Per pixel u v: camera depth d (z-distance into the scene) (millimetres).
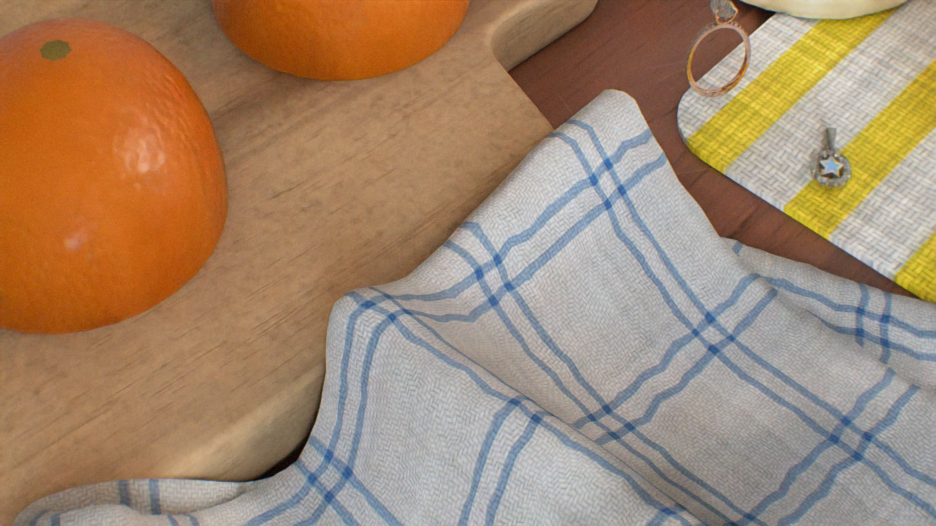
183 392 392
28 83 404
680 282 429
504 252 413
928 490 393
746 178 472
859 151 481
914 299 438
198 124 423
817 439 402
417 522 371
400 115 462
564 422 364
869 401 411
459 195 440
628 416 402
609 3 531
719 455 397
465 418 364
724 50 515
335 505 384
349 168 447
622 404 404
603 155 432
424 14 475
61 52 410
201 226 417
